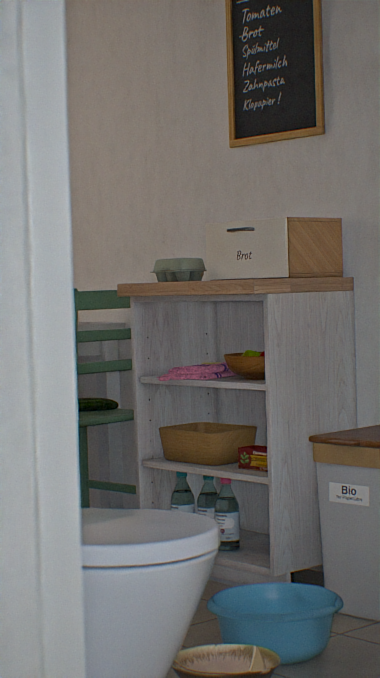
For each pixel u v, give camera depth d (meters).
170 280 3.756
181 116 4.144
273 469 3.396
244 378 3.608
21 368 1.545
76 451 1.582
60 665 1.569
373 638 3.024
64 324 1.568
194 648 2.770
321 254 3.538
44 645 1.555
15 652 1.544
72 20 4.578
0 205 1.523
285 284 3.417
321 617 2.816
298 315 3.452
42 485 1.549
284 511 3.426
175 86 4.159
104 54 4.443
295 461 3.451
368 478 3.150
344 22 3.584
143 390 3.843
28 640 1.556
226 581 3.620
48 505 1.555
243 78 3.899
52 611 1.560
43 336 1.547
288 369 3.429
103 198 4.487
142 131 4.302
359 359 3.605
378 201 3.522
